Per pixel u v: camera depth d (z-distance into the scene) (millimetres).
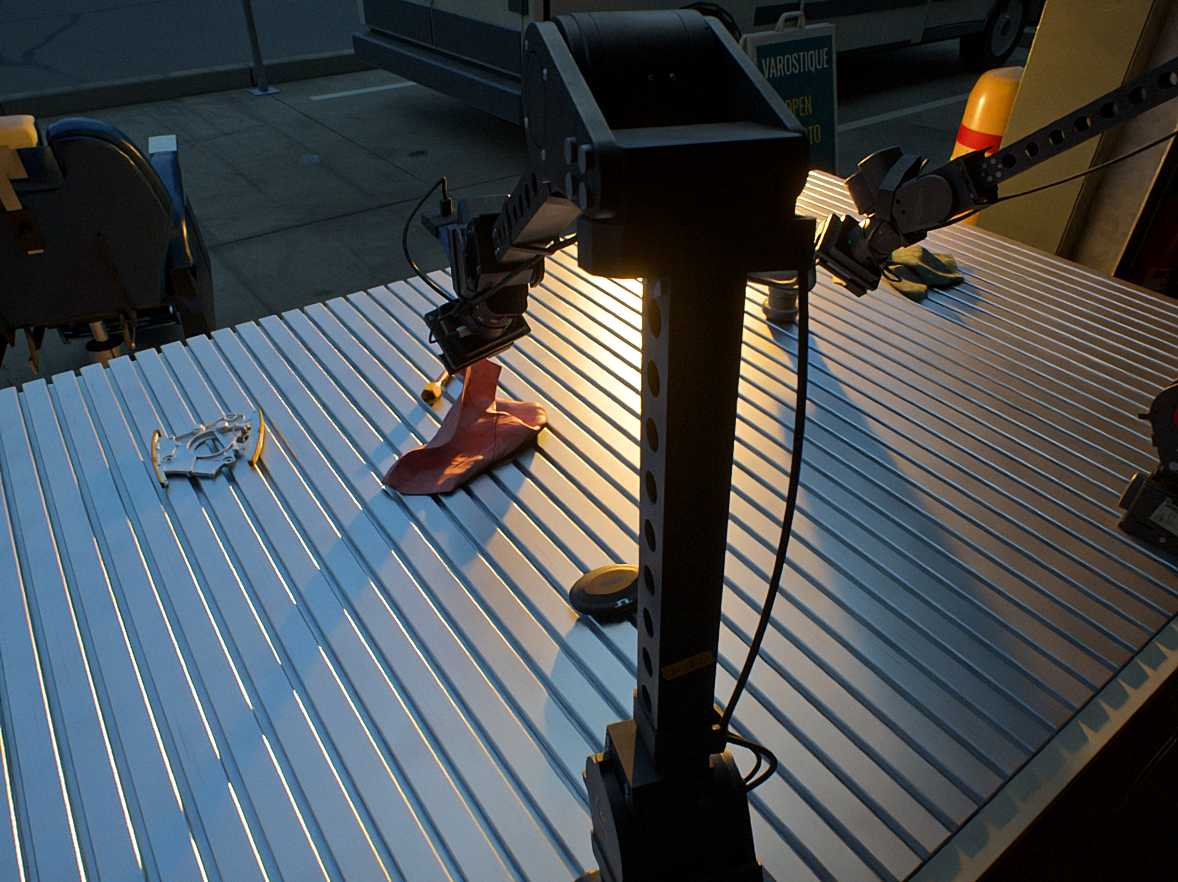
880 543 871
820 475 964
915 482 957
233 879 579
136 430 1039
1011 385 1133
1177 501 836
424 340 1213
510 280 721
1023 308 1326
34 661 730
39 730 673
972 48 6307
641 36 327
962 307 1325
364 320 1261
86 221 1882
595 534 878
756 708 702
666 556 361
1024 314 1309
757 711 699
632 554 853
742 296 309
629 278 289
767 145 283
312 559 840
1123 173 1587
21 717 683
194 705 696
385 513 899
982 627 778
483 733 688
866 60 6847
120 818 613
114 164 1809
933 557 854
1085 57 1499
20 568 829
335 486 936
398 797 632
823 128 3620
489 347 891
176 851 594
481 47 4144
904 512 912
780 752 668
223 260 3396
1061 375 1157
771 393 1109
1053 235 1665
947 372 1163
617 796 440
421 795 633
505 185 4181
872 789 642
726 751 476
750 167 285
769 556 853
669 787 429
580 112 288
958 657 752
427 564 837
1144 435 1039
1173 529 850
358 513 899
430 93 5714
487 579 821
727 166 283
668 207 284
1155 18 1414
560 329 1245
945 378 1145
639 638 421
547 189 460
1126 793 1063
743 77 321
